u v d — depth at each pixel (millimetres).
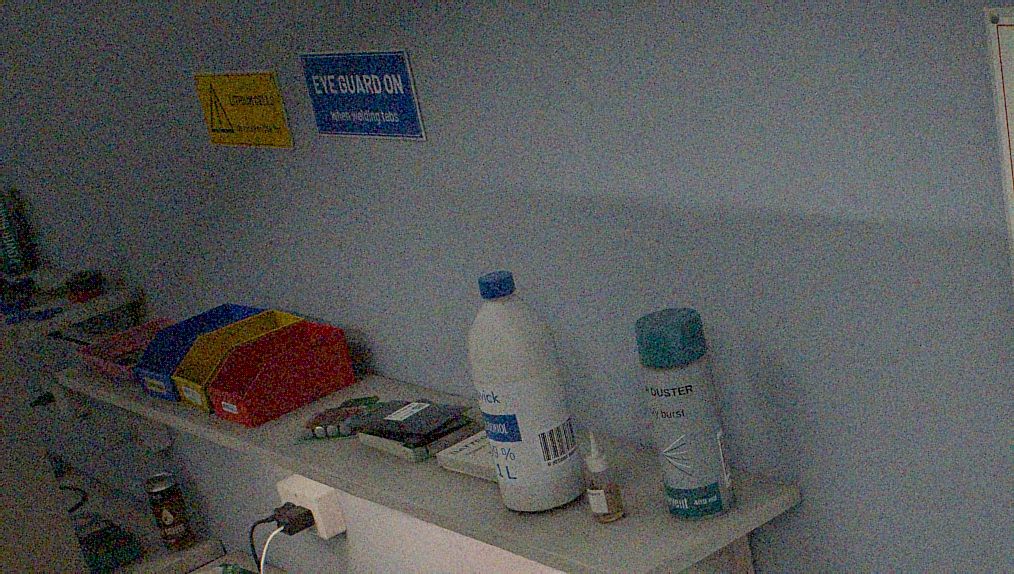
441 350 1930
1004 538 1395
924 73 1231
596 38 1483
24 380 3226
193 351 2094
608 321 1664
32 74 2514
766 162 1398
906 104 1258
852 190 1341
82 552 2574
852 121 1306
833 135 1328
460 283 1835
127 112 2298
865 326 1402
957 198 1265
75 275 2542
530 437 1539
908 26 1221
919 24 1213
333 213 1977
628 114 1499
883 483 1474
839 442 1492
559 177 1616
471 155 1709
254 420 1951
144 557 2730
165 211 2344
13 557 2486
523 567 2016
